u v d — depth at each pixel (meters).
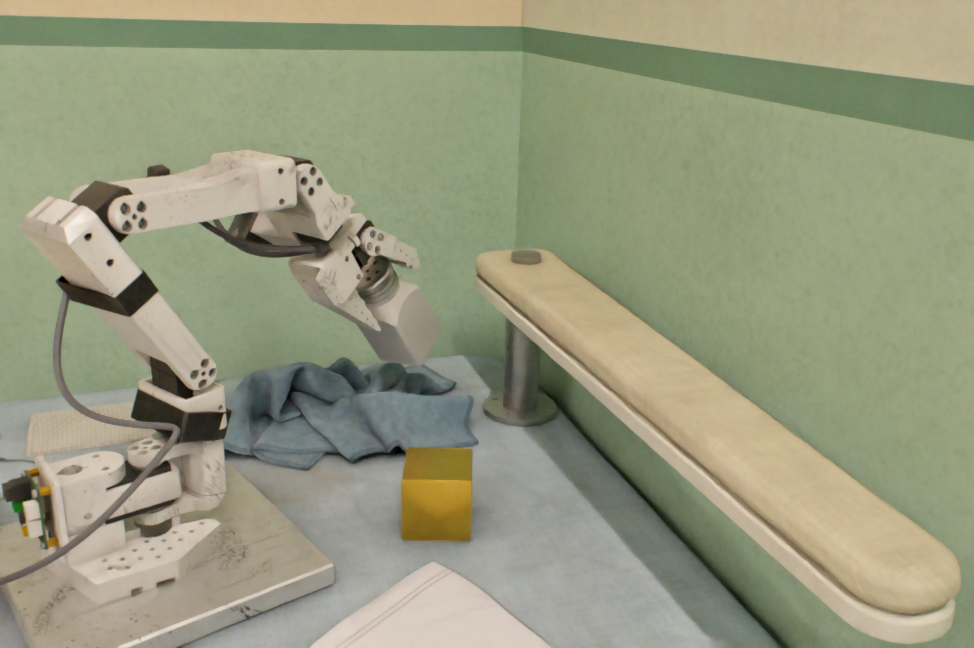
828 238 0.547
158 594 0.589
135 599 0.584
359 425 0.831
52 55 0.846
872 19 0.500
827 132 0.540
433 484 0.665
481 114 0.992
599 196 0.835
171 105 0.891
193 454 0.625
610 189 0.813
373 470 0.778
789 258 0.583
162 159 0.905
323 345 1.022
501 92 0.991
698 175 0.675
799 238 0.572
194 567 0.617
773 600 0.633
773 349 0.607
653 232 0.746
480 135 0.999
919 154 0.476
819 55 0.542
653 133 0.733
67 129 0.870
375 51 0.935
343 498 0.734
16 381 0.932
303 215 0.657
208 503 0.636
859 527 0.436
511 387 0.873
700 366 0.617
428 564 0.647
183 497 0.637
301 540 0.649
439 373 0.975
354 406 0.834
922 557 0.414
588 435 0.905
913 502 0.501
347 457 0.788
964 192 0.452
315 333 1.015
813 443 0.577
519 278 0.791
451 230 1.025
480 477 0.771
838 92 0.529
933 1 0.461
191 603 0.581
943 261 0.467
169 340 0.576
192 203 0.566
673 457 0.551
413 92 0.961
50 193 0.884
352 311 0.719
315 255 0.684
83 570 0.586
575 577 0.645
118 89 0.872
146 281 0.553
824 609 0.582
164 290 0.947
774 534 0.468
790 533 0.453
